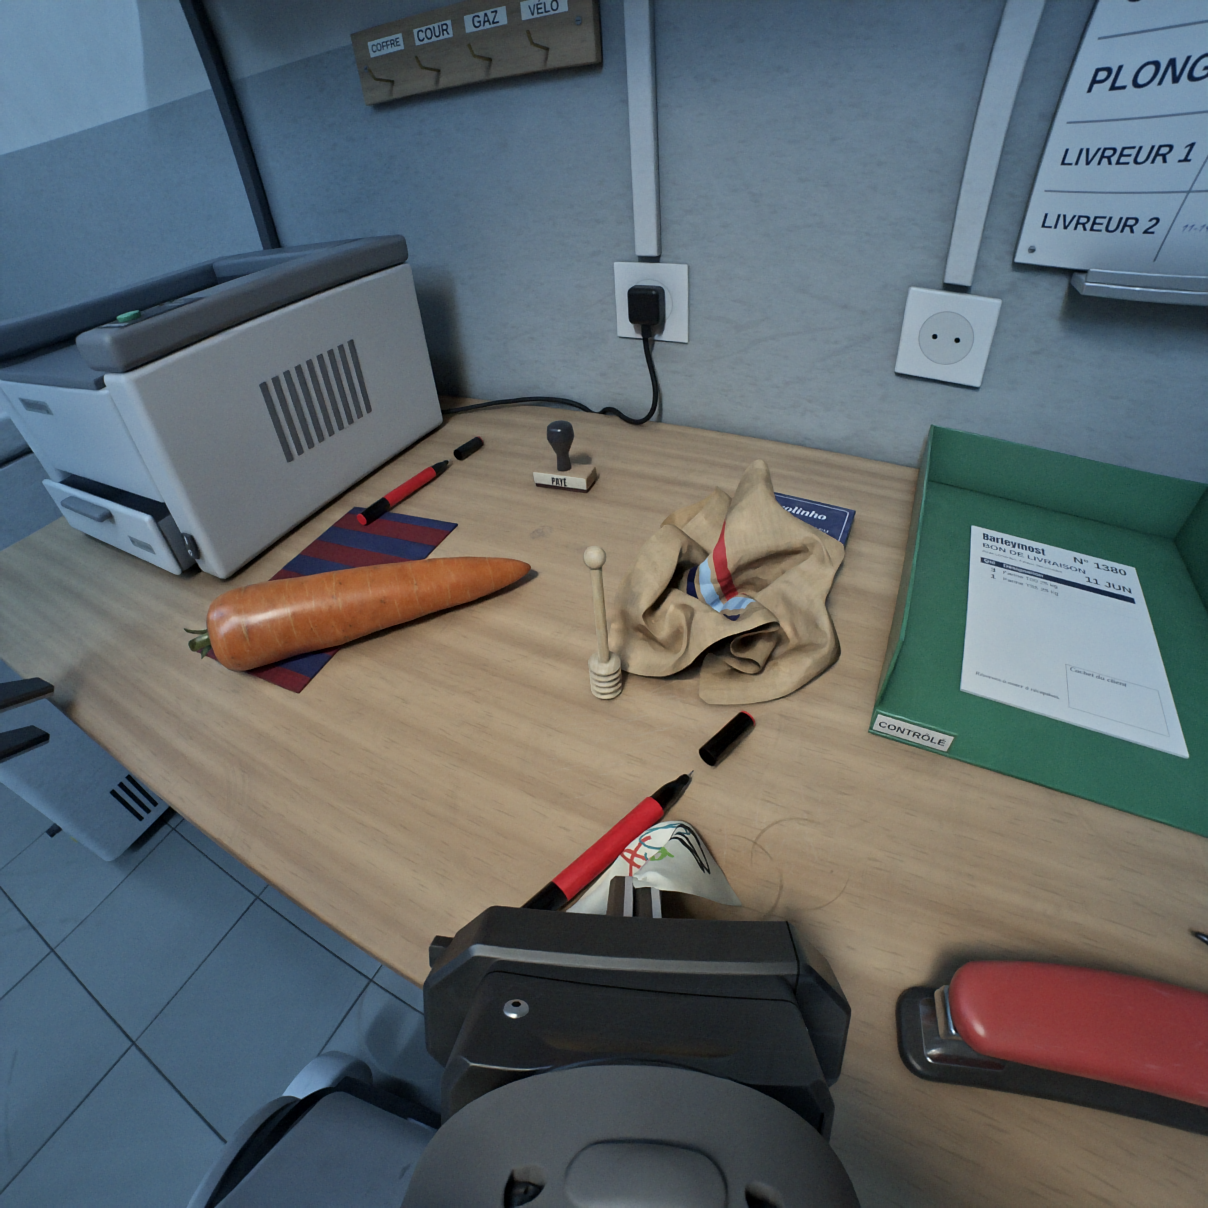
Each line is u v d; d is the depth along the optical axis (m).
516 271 0.663
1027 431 0.514
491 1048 0.115
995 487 0.530
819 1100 0.105
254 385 0.484
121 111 0.756
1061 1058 0.169
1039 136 0.380
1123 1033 0.171
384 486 0.630
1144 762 0.304
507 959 0.148
